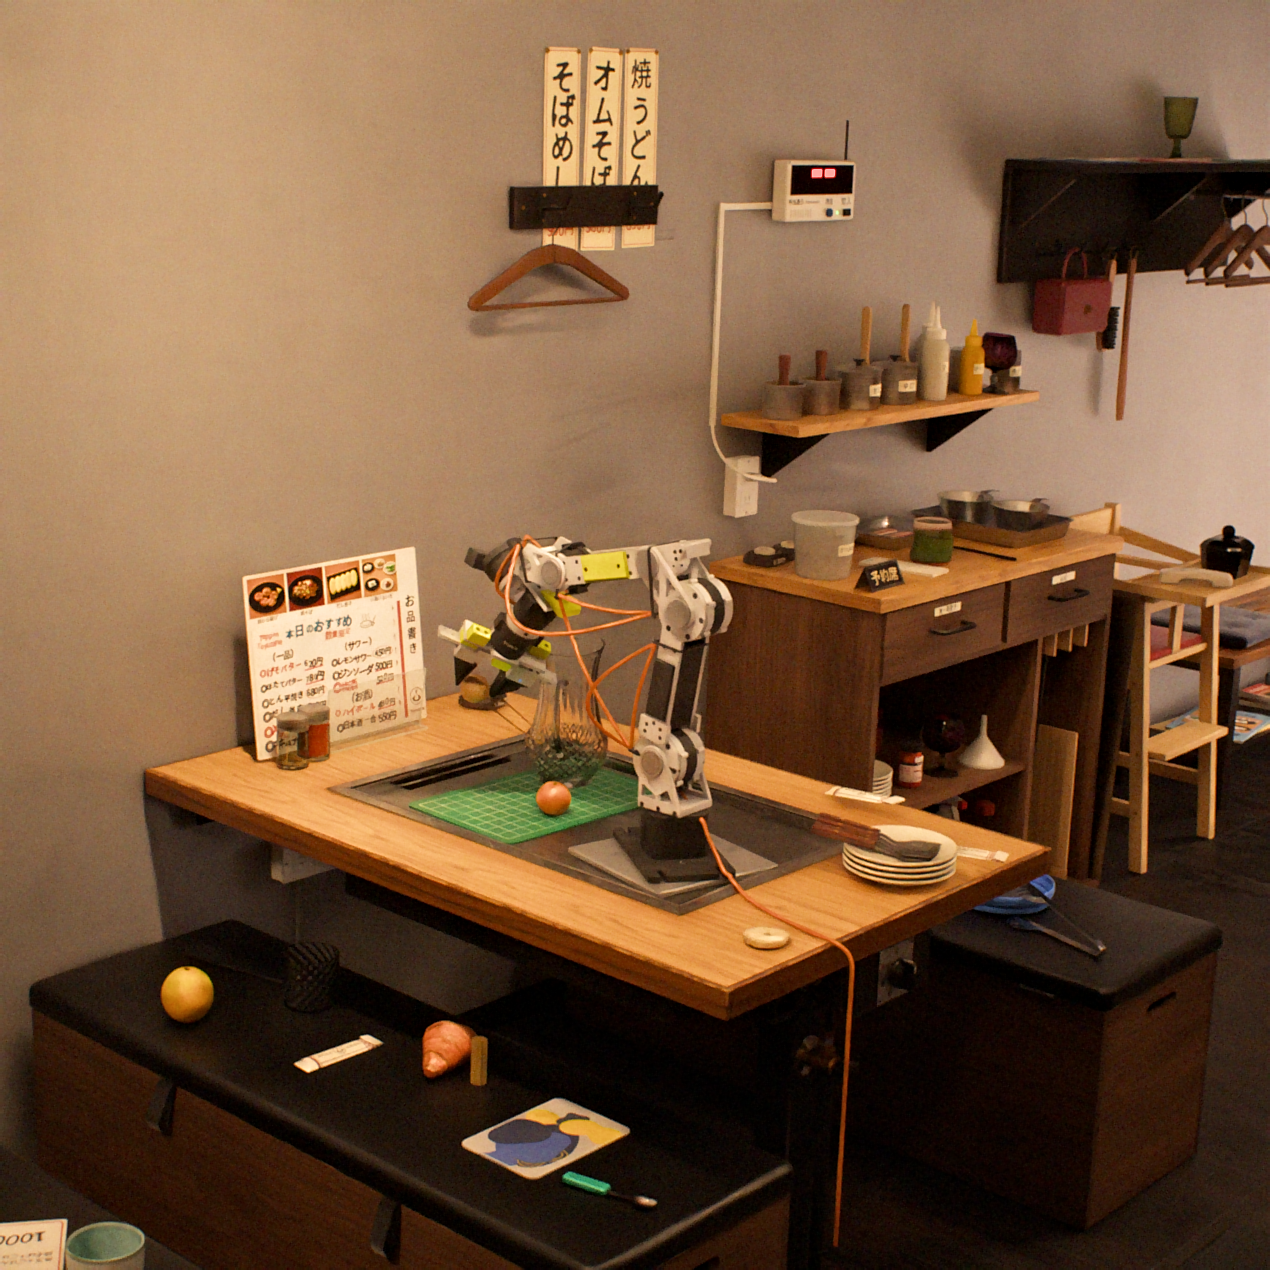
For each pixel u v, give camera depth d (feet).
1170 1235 11.417
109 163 10.378
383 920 12.715
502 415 12.686
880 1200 11.675
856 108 14.688
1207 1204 11.754
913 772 14.627
